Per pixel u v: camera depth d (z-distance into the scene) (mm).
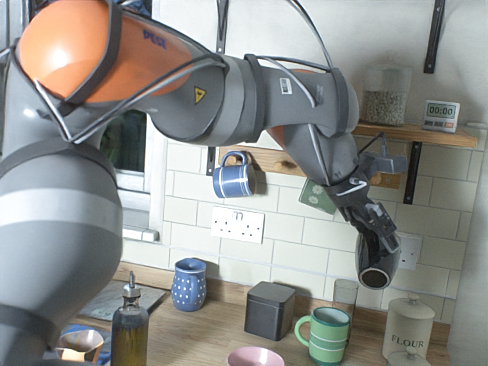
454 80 1228
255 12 1324
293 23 1304
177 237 1495
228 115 715
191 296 1340
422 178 1281
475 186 1251
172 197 1475
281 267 1421
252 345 1258
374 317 1369
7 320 450
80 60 548
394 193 1306
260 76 739
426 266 1318
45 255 480
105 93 586
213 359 1183
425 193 1286
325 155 857
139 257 1542
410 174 1282
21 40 585
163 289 1528
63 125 550
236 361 1129
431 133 1068
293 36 1310
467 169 1249
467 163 1246
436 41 1217
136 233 1494
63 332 1234
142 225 1551
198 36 1376
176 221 1486
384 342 1256
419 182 1285
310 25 755
